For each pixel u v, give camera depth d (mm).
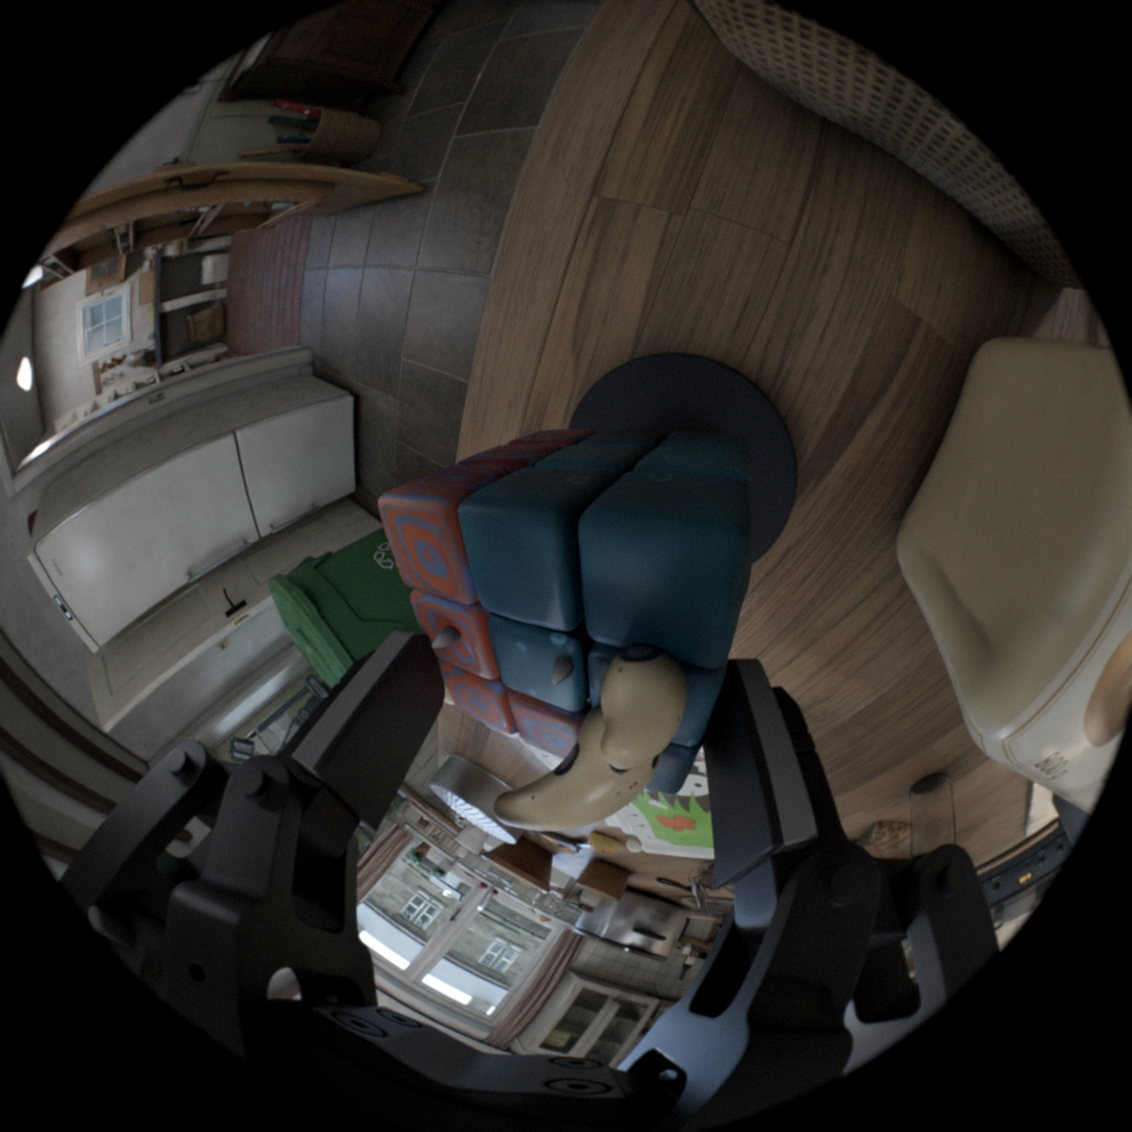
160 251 872
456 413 1324
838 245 66
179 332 1854
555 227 113
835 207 57
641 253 106
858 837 187
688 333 116
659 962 1386
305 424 1334
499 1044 663
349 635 950
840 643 139
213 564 1123
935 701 114
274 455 1260
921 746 126
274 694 2433
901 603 113
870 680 136
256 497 1268
